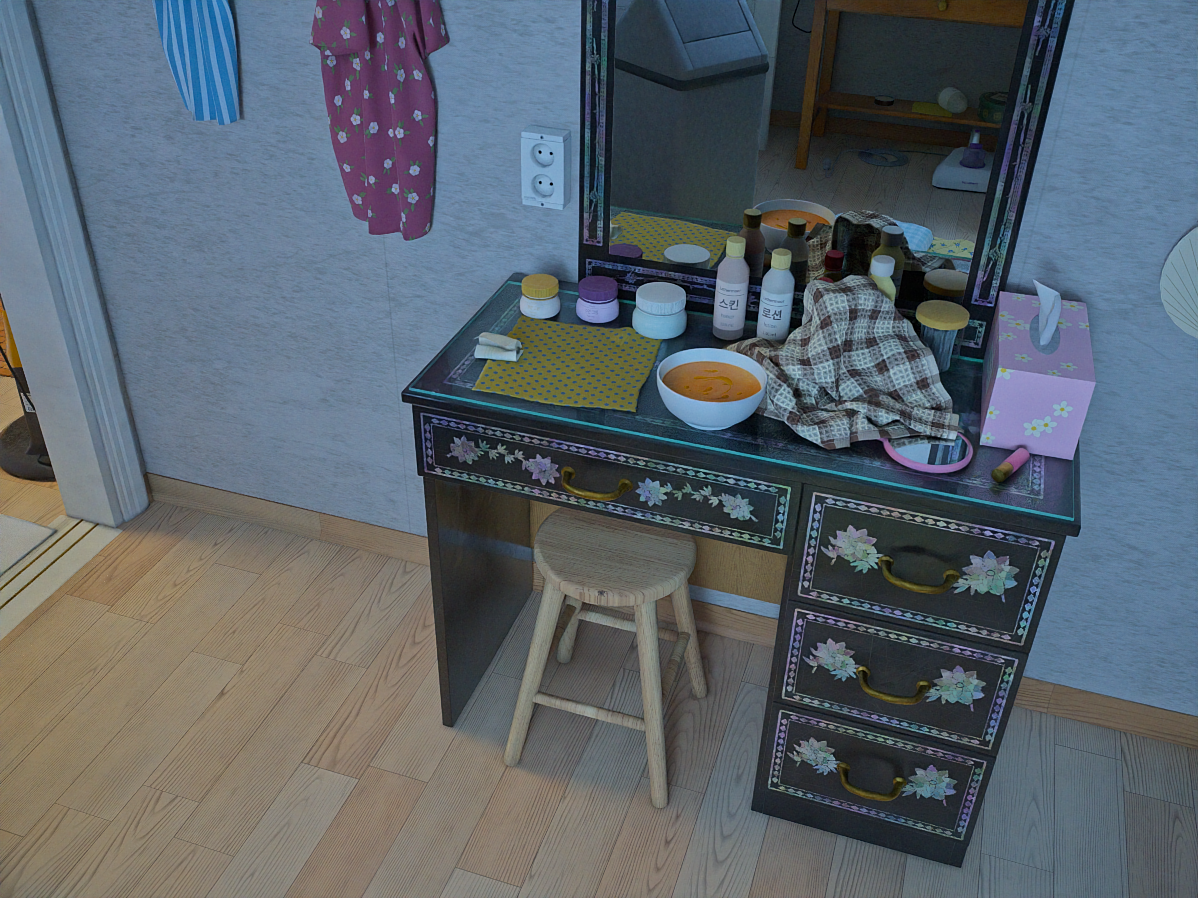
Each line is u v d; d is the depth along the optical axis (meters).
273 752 1.996
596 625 2.279
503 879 1.794
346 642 2.225
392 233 2.026
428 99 1.829
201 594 2.332
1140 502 1.842
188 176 2.102
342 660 2.185
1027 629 1.520
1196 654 1.957
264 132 2.000
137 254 2.241
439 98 1.859
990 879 1.811
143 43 1.982
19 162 2.049
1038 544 1.446
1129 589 1.932
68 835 1.846
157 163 2.109
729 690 2.139
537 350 1.734
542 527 1.851
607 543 1.825
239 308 2.231
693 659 2.051
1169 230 1.609
